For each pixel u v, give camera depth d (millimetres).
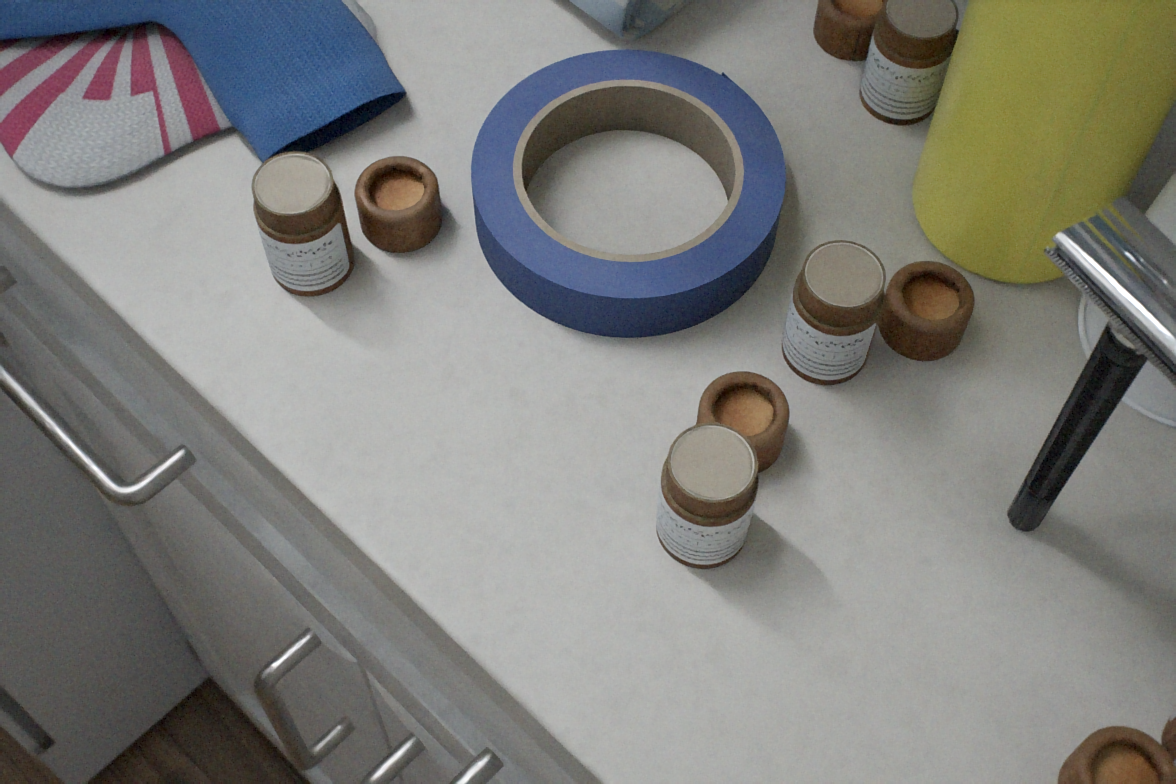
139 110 572
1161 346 373
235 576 835
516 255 519
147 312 535
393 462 506
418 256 549
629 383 523
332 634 662
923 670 472
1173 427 516
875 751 459
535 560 489
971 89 487
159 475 619
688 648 474
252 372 523
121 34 593
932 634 478
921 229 558
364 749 843
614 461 507
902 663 473
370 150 573
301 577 634
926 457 510
